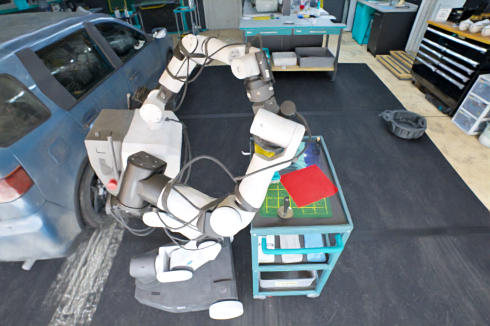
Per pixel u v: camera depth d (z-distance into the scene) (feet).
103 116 2.761
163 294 4.786
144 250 6.158
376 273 5.369
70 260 5.969
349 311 4.824
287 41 13.636
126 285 5.475
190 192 2.207
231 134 9.658
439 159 8.026
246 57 2.548
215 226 2.064
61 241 4.883
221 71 14.417
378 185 7.342
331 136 9.265
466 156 8.080
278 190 3.701
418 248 5.720
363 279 5.297
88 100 5.873
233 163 8.432
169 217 3.494
